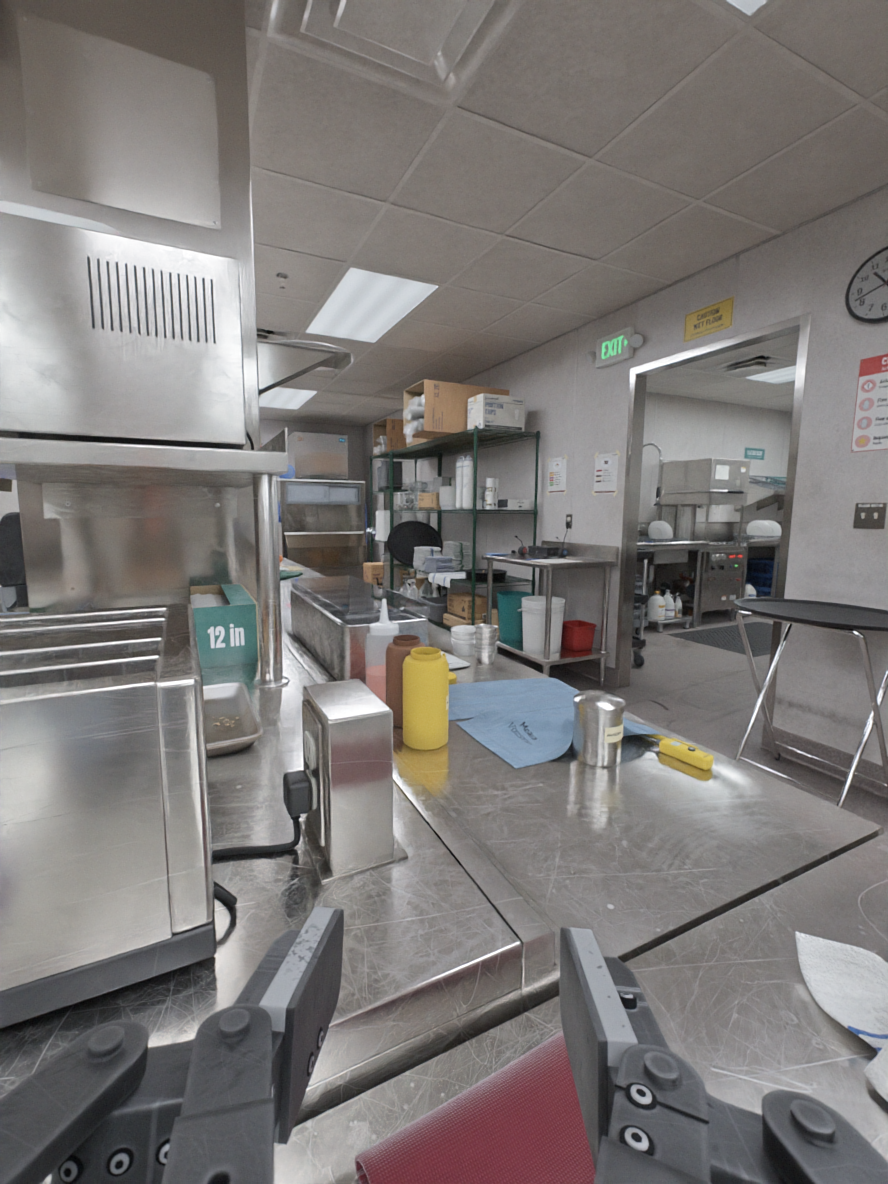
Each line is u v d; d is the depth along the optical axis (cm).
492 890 43.1
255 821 52.6
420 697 77.4
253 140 189.3
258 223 243.9
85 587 129.7
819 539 243.7
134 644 42.0
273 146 192.4
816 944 41.2
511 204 228.1
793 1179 6.7
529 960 38.4
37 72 114.4
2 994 30.2
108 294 77.4
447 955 36.8
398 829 51.4
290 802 46.3
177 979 34.8
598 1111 8.6
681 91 166.5
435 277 299.3
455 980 35.6
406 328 382.7
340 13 136.6
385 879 44.4
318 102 171.6
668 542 513.4
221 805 55.4
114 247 77.1
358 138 188.1
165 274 80.2
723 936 44.7
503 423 406.8
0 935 29.8
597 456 369.5
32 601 125.5
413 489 611.9
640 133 185.0
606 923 46.0
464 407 420.8
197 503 138.1
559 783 69.8
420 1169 27.5
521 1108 30.5
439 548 504.7
